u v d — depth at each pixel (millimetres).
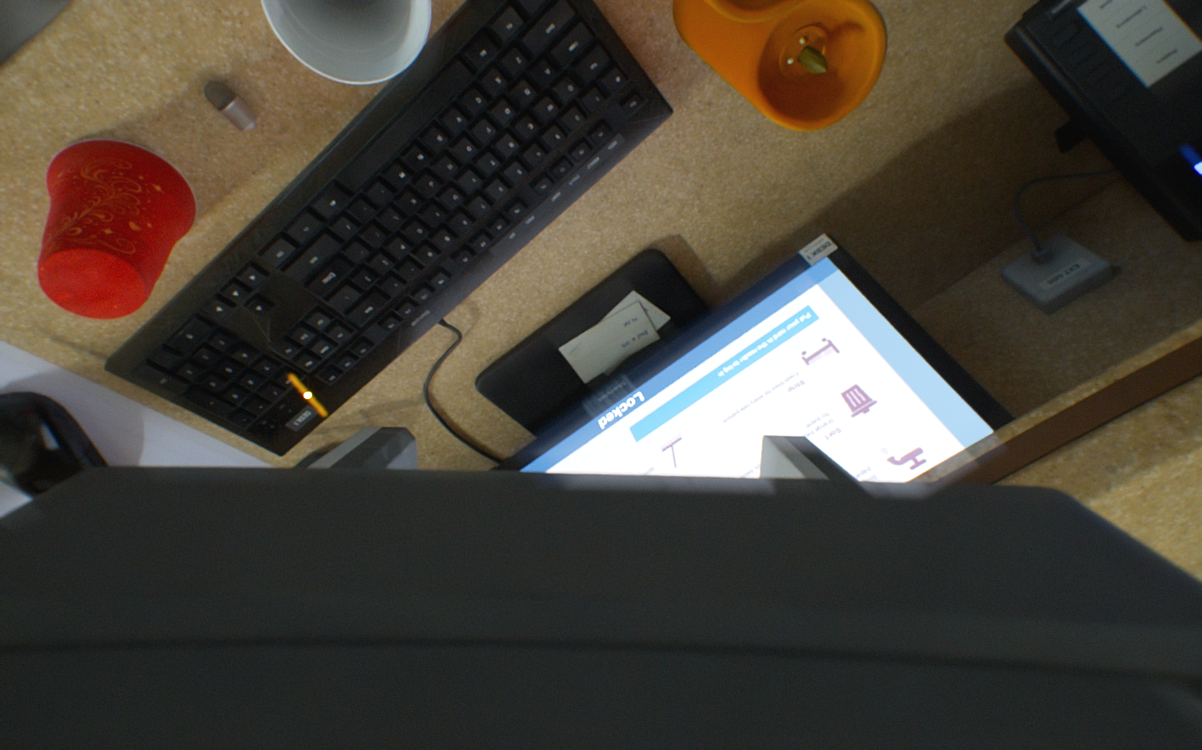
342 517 62
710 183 639
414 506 64
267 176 540
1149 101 579
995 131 686
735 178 643
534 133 546
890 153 670
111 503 65
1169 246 707
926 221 733
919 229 737
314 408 653
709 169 630
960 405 502
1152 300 689
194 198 534
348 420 702
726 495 68
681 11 523
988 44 628
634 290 676
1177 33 572
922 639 50
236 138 519
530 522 62
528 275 650
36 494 625
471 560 56
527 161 556
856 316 574
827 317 587
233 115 494
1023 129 693
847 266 600
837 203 690
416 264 588
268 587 52
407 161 537
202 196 538
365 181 539
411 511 64
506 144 544
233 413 637
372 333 620
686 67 569
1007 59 642
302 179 534
